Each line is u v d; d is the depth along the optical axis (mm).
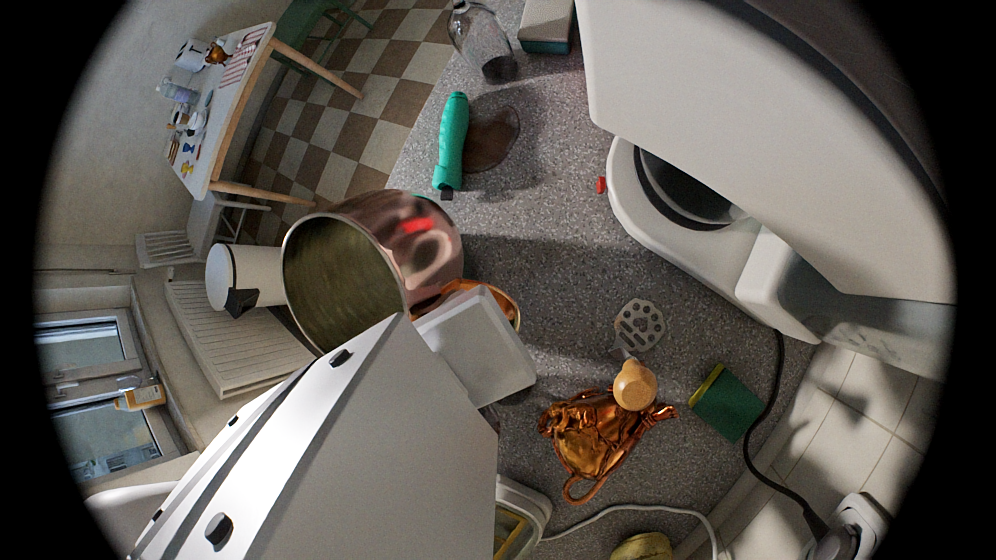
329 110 1610
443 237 164
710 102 70
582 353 343
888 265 51
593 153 333
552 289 352
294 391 74
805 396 243
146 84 843
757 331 280
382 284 226
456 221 383
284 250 141
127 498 83
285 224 1726
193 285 1271
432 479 59
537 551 363
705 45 51
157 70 864
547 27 305
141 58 703
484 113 369
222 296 1072
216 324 1161
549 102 344
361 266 217
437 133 389
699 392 294
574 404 283
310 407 54
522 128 356
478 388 101
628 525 325
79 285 627
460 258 181
